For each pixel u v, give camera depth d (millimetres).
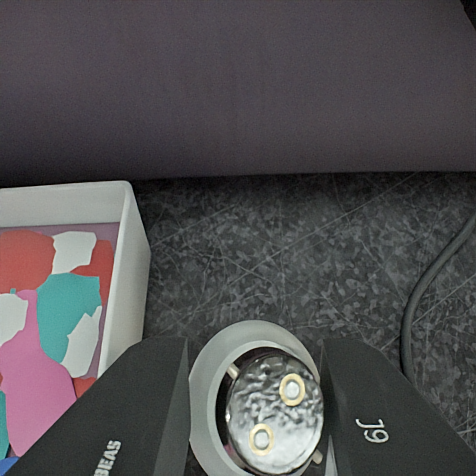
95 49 247
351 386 91
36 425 196
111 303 206
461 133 292
